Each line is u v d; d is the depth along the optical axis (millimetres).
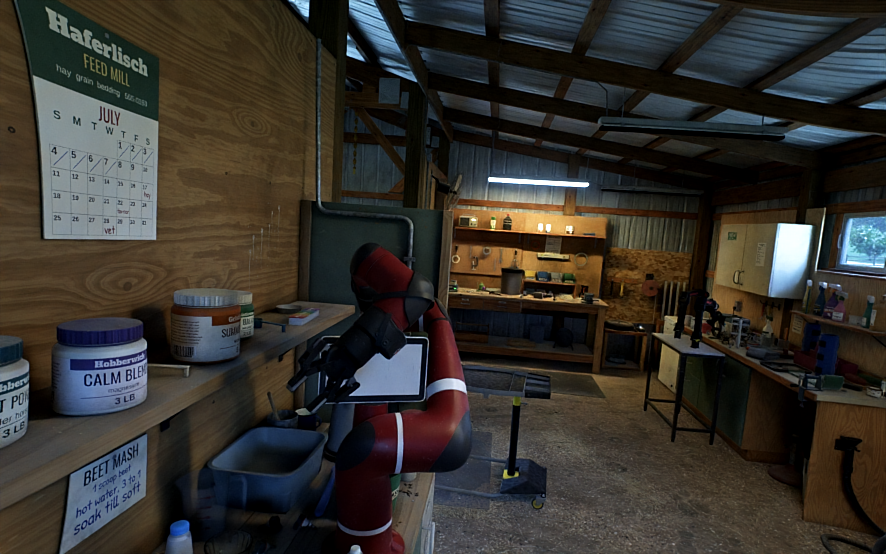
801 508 3483
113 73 1000
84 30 940
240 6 1442
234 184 1489
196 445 1397
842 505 3290
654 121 3375
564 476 3692
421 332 2019
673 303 7120
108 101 991
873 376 3577
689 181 6949
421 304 1044
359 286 1171
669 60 3173
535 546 2842
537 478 3370
